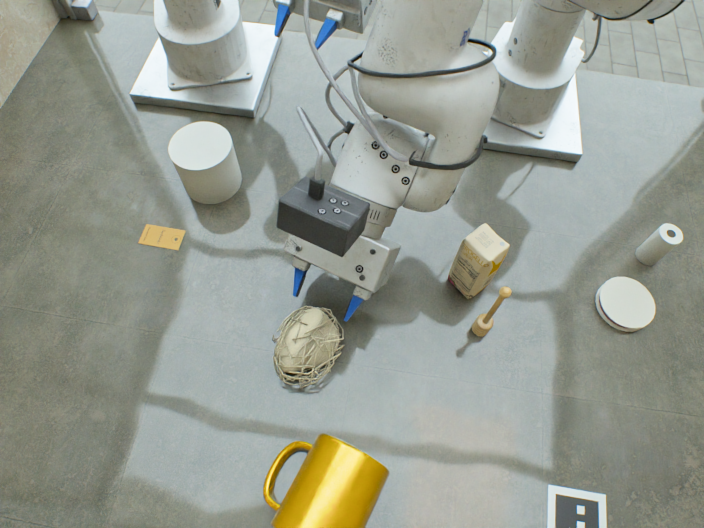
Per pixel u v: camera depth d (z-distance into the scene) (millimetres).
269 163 704
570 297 619
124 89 765
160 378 559
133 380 557
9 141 713
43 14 799
